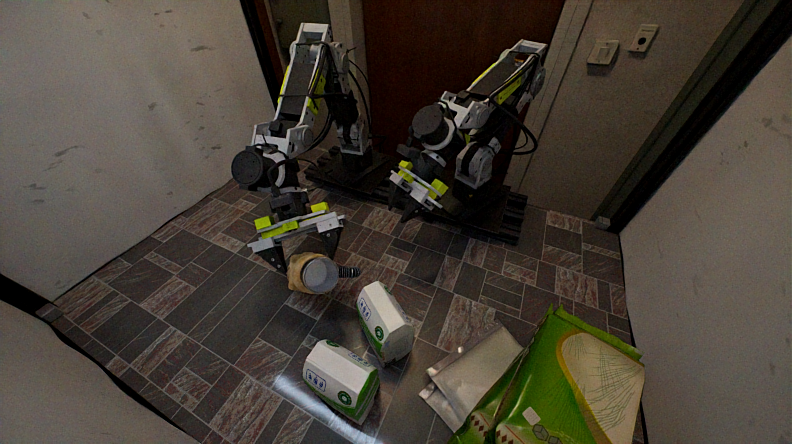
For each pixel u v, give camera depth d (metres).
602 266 0.731
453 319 0.631
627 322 0.623
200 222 0.856
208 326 0.623
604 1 0.945
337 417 0.502
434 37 1.325
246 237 0.811
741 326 0.382
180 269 0.733
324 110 1.761
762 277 0.378
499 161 1.599
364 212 0.883
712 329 0.424
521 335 0.604
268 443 0.476
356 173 0.938
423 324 0.623
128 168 0.731
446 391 0.497
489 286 0.691
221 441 0.479
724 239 0.452
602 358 0.354
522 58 1.233
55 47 0.560
